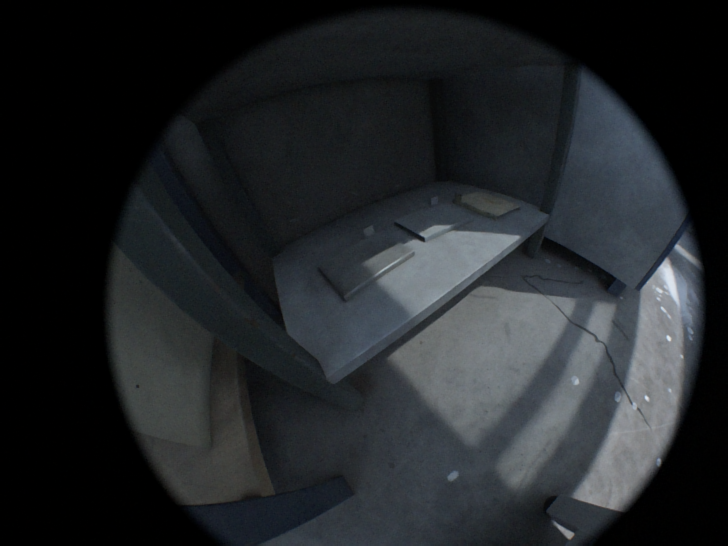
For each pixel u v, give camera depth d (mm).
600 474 159
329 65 180
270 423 311
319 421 313
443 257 319
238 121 215
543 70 185
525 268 496
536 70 196
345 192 493
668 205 151
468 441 262
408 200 527
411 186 613
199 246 77
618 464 154
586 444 202
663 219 175
